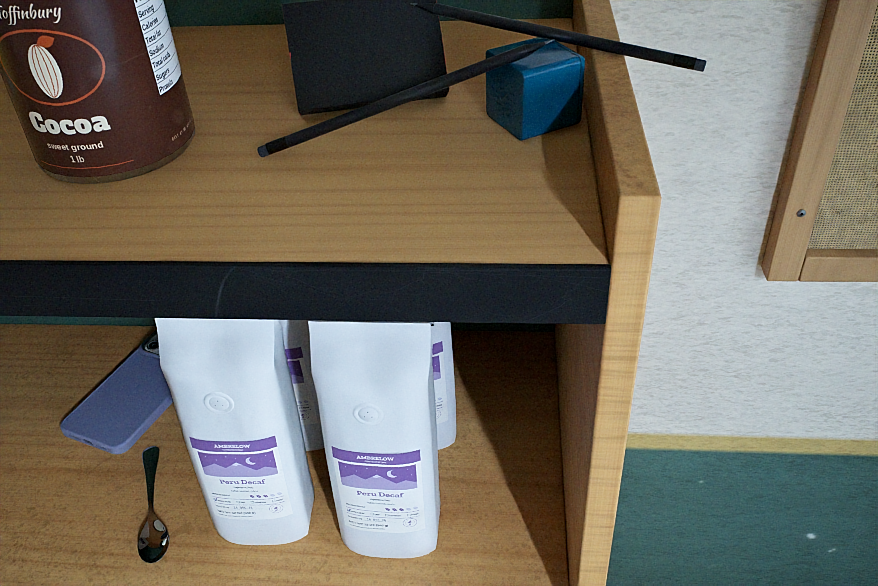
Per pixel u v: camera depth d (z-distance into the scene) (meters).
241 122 0.537
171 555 0.672
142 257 0.420
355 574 0.649
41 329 0.914
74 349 0.884
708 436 0.966
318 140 0.511
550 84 0.479
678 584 1.161
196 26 0.685
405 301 0.412
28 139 0.482
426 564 0.653
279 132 0.523
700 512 1.056
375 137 0.511
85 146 0.465
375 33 0.524
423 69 0.529
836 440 0.953
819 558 1.096
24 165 0.505
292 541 0.675
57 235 0.440
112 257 0.421
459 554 0.659
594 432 0.467
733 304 0.840
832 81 0.658
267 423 0.588
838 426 0.938
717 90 0.698
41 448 0.773
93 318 0.910
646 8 0.660
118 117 0.461
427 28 0.528
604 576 0.555
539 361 0.831
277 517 0.650
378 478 0.595
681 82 0.696
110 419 0.784
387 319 0.420
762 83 0.691
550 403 0.785
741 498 1.032
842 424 0.936
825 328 0.850
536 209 0.436
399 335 0.543
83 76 0.441
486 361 0.835
